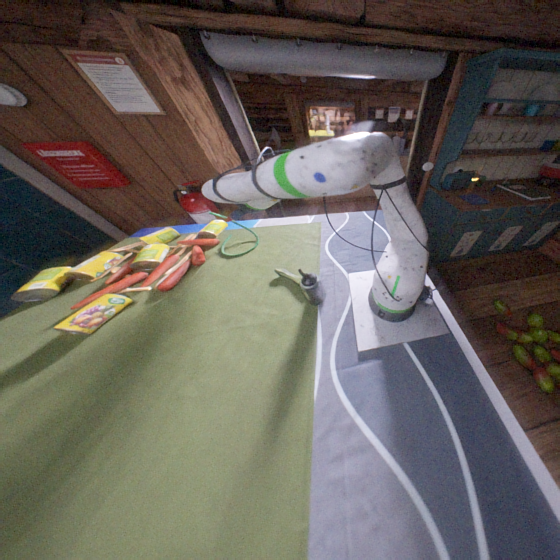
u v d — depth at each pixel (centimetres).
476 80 90.0
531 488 29.4
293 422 35.2
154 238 76.0
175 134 90.7
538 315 113.9
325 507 27.7
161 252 69.9
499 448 32.9
